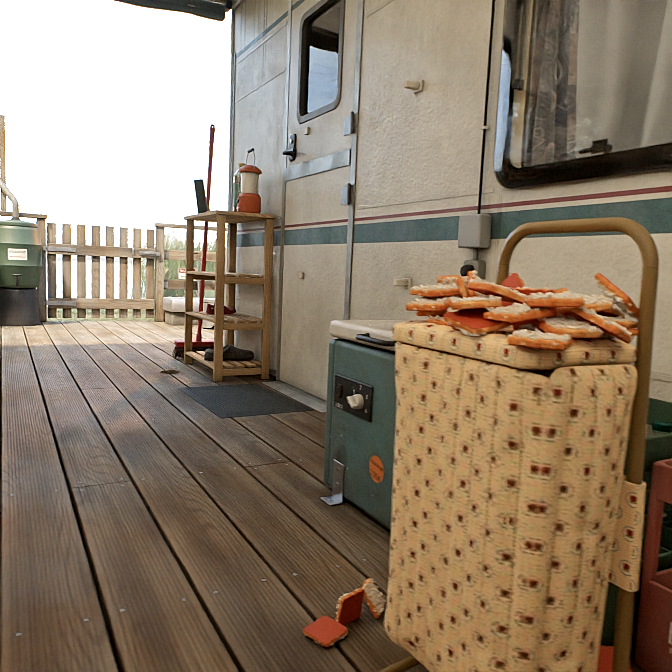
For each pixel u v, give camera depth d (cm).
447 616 66.4
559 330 58.4
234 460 177.8
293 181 278.3
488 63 164.7
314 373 262.2
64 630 92.4
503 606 60.8
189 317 334.8
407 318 201.9
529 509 58.4
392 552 77.4
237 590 105.6
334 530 131.3
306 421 222.8
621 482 62.9
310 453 184.7
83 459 170.7
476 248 169.5
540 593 59.3
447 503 66.4
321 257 254.9
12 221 472.3
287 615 98.7
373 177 219.2
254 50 319.5
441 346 66.8
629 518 65.5
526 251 155.7
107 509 137.2
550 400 56.6
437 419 67.8
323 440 199.2
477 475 62.0
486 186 168.2
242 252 340.0
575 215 142.2
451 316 64.4
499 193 163.9
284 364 290.1
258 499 147.0
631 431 65.3
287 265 285.5
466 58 174.8
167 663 85.7
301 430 210.2
